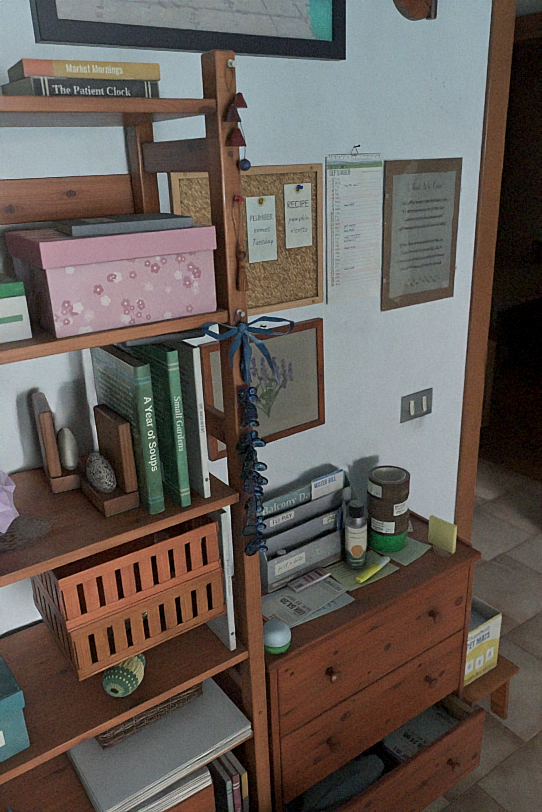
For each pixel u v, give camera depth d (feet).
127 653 3.474
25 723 3.313
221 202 3.051
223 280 3.201
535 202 24.228
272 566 4.891
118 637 3.415
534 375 16.597
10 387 3.801
